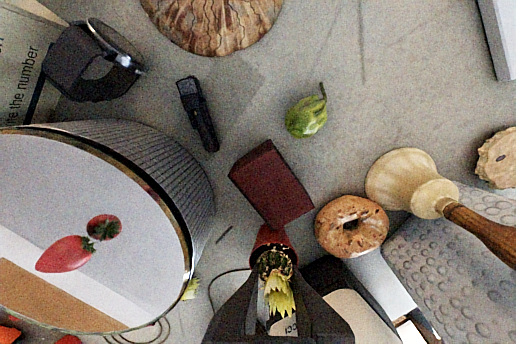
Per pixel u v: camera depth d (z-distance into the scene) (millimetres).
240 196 242
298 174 232
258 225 256
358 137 217
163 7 165
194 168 203
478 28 183
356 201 221
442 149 222
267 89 201
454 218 158
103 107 207
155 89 201
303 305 129
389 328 240
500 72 190
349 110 208
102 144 133
